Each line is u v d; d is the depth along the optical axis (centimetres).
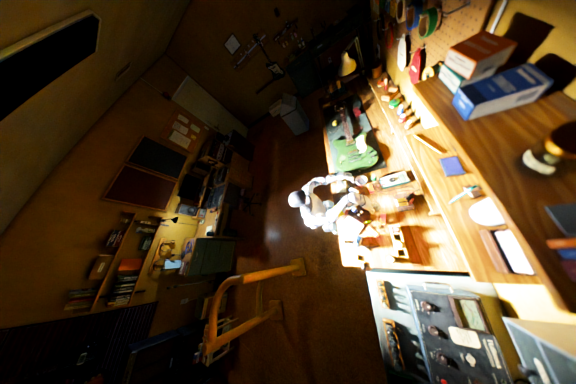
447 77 37.4
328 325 152.6
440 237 72.1
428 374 56.2
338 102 148.9
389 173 98.4
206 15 240.2
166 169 243.5
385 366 67.7
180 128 283.7
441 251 70.0
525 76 26.2
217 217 239.7
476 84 30.8
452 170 50.2
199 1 224.5
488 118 30.9
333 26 240.1
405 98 98.5
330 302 160.1
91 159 174.0
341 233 101.5
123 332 160.5
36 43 57.2
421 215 80.0
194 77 334.9
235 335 132.0
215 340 117.1
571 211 20.4
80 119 142.8
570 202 20.8
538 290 39.8
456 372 50.0
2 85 50.8
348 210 104.9
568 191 21.3
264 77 337.2
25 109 75.3
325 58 301.3
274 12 238.7
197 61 304.8
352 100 143.8
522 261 31.8
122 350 155.1
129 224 179.9
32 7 50.2
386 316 74.8
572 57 22.8
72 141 153.3
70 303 136.6
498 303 56.4
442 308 58.5
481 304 53.0
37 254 127.2
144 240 188.8
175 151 262.9
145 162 220.0
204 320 218.7
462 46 32.0
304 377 145.8
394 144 103.9
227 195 230.1
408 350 65.6
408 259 76.1
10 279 111.7
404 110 96.6
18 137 81.1
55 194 144.7
